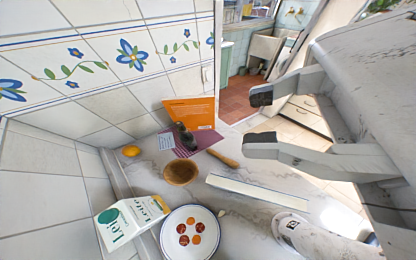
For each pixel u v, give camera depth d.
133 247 0.298
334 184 1.213
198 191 0.430
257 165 0.485
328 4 0.771
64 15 0.216
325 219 0.370
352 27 0.079
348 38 0.072
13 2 0.184
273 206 0.395
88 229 0.247
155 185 0.448
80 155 0.387
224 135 0.587
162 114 0.545
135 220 0.235
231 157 0.511
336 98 0.073
